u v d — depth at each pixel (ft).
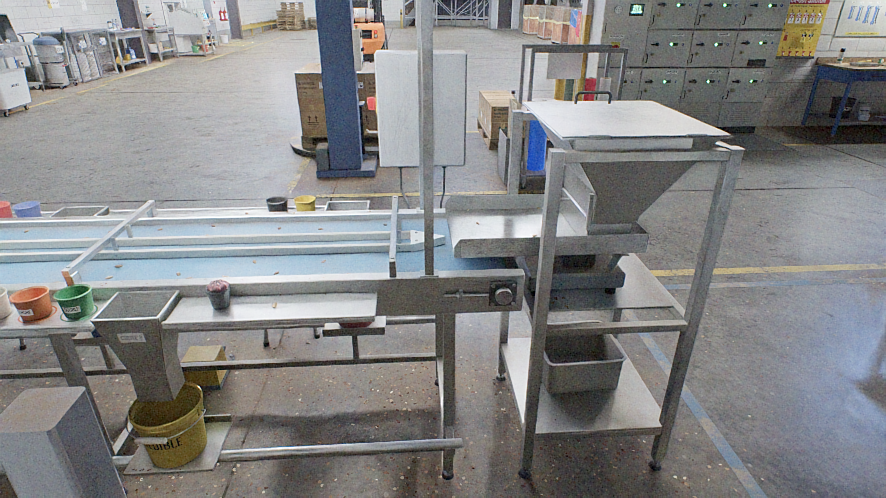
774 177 18.126
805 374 8.608
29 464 0.800
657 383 8.380
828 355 9.072
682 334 5.977
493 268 5.731
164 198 15.825
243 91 33.538
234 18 72.158
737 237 13.538
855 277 11.631
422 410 7.795
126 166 18.740
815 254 12.667
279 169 18.548
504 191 16.609
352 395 8.077
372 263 5.817
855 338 9.534
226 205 15.336
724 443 7.255
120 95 31.886
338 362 7.964
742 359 8.954
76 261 5.206
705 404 7.954
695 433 7.422
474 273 5.452
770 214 15.004
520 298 5.565
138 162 19.197
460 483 6.630
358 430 7.427
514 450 7.119
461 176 17.975
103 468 0.901
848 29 23.654
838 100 23.698
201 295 5.257
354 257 5.948
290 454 5.806
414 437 7.316
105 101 30.067
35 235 6.426
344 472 6.770
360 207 7.547
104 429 6.047
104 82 36.535
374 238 6.350
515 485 6.609
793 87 24.667
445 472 6.718
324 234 6.279
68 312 4.841
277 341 9.324
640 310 10.337
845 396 8.137
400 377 8.467
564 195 6.486
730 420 7.656
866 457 7.054
